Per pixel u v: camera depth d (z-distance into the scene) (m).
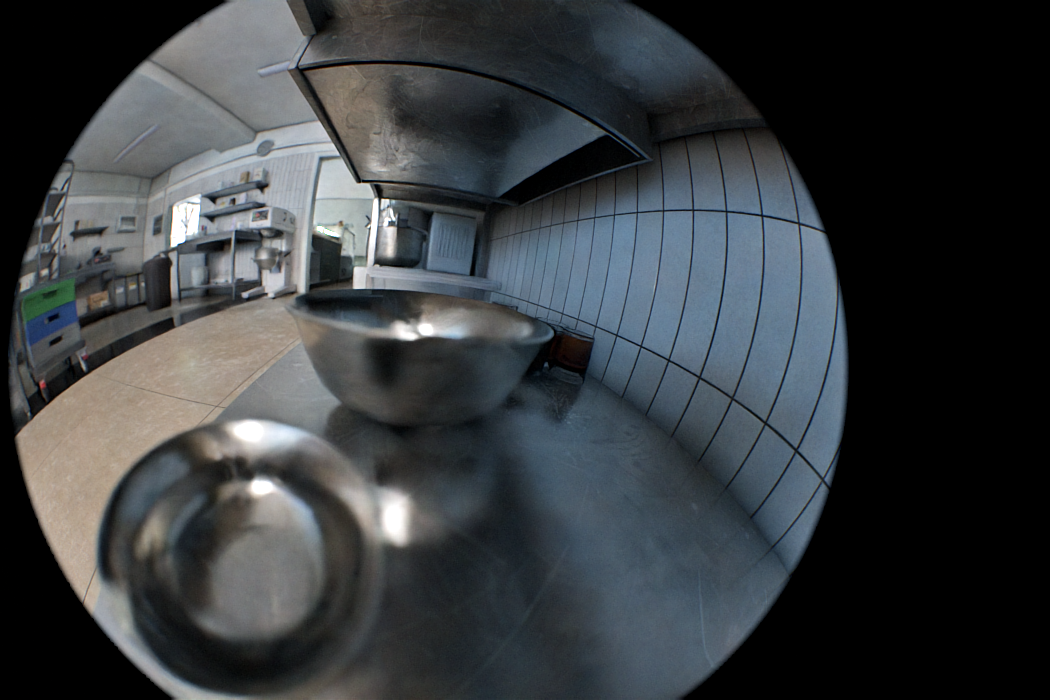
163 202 1.753
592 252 0.496
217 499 0.106
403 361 0.151
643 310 0.355
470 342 0.140
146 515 0.050
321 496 0.126
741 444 0.121
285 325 1.364
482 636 0.071
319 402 0.274
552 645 0.057
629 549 0.109
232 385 0.638
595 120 0.173
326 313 0.310
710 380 0.200
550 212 0.664
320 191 5.286
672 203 0.220
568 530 0.140
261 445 0.129
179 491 0.083
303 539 0.114
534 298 0.813
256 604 0.063
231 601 0.056
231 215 2.316
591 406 0.344
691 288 0.231
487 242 1.255
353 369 0.166
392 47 0.111
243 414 0.221
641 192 0.288
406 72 0.163
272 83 0.877
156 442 0.316
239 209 2.240
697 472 0.170
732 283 0.141
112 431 0.245
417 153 0.462
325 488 0.124
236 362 0.795
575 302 0.585
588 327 0.534
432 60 0.132
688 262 0.226
